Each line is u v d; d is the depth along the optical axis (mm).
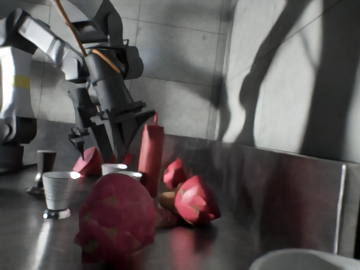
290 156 313
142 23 849
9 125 635
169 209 464
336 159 272
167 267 278
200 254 318
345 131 263
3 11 796
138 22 848
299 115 355
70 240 315
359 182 221
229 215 493
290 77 394
